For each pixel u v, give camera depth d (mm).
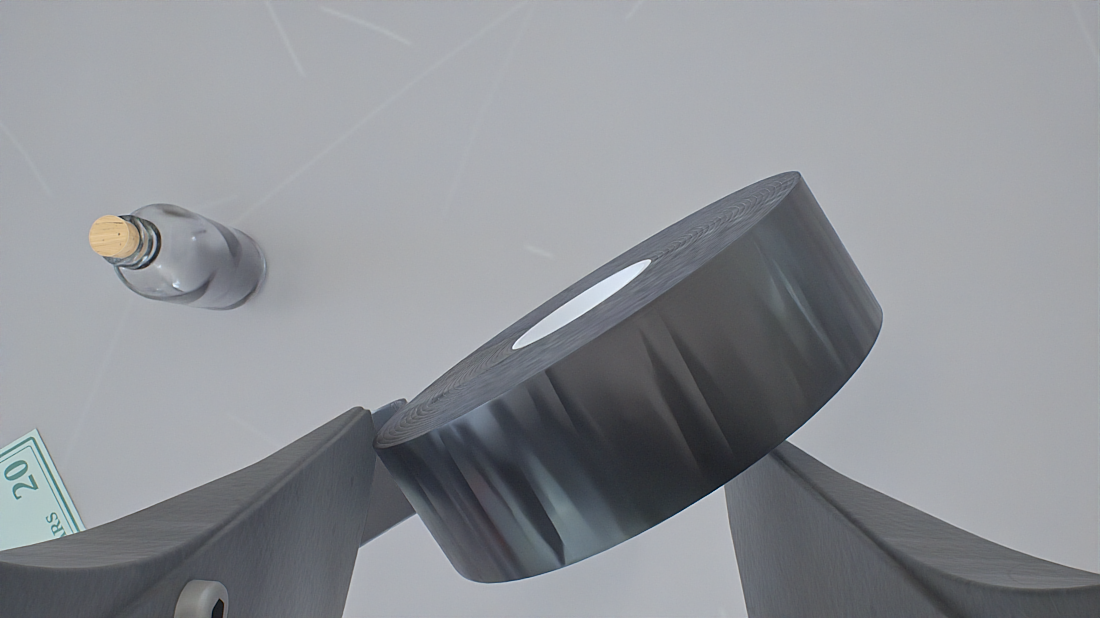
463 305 413
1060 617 59
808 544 108
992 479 387
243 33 434
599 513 116
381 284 418
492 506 122
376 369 414
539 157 416
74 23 443
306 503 115
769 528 124
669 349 113
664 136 412
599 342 112
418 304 415
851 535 94
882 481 391
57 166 437
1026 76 401
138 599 74
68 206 434
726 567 393
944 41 405
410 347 414
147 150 433
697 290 114
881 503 101
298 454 118
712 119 411
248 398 418
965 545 88
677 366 113
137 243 332
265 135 429
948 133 401
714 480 114
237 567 93
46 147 438
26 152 439
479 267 414
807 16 411
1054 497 384
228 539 90
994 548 87
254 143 429
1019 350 391
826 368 120
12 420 427
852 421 394
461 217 417
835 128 406
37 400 427
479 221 416
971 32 404
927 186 400
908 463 390
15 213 436
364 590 406
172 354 423
